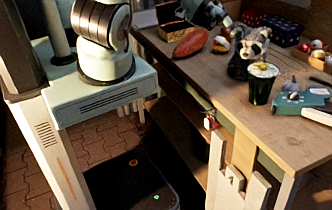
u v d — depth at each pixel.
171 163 1.874
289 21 1.220
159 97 2.362
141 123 2.218
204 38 1.191
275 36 1.223
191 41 1.158
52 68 0.870
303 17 1.252
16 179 1.853
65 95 0.741
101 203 1.360
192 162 1.635
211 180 1.112
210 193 1.161
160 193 1.383
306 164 0.695
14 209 1.669
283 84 0.928
